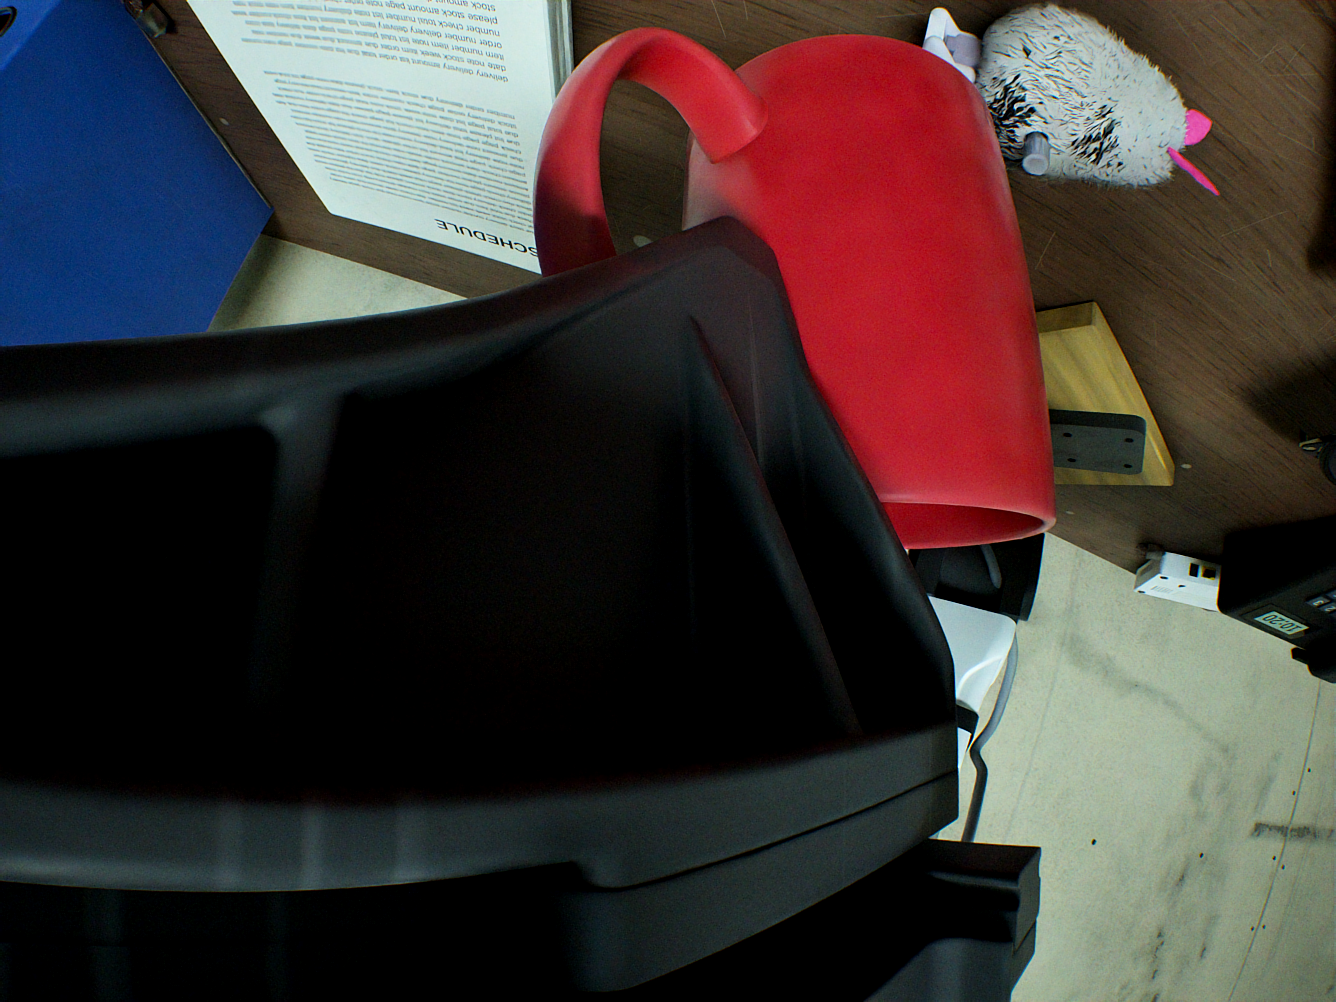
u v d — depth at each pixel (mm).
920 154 89
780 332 83
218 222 381
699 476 58
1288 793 655
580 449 50
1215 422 275
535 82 211
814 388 79
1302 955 618
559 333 52
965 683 275
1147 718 627
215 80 273
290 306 559
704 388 61
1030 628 619
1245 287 182
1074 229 208
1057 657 619
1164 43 117
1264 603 341
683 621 53
